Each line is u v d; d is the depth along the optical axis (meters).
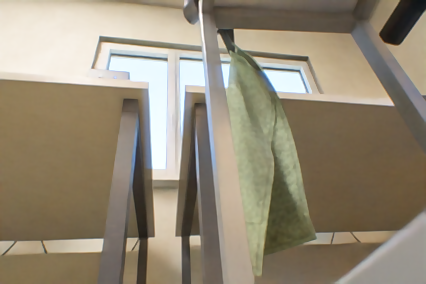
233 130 0.577
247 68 0.707
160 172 1.577
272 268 1.187
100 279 0.450
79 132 0.749
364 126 0.846
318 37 2.677
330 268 1.229
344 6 0.583
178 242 1.342
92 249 1.260
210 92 0.410
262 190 0.469
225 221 0.298
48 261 1.062
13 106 0.668
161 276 1.244
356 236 1.520
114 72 1.057
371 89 2.332
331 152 0.924
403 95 0.459
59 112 0.694
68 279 1.039
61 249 1.239
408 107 0.450
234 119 0.592
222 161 0.342
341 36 2.764
